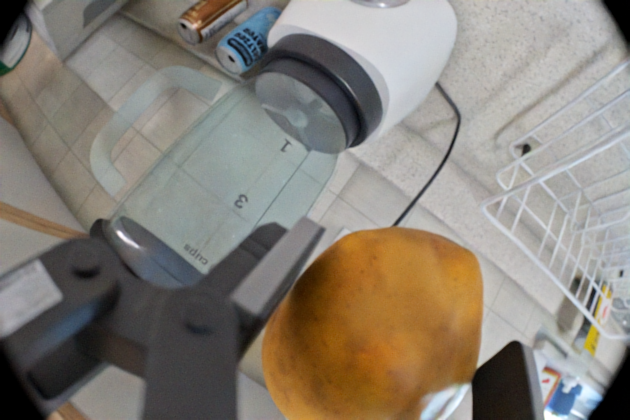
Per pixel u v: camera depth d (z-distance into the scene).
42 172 0.405
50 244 0.250
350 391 0.059
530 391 0.052
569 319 0.441
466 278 0.070
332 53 0.230
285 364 0.071
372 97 0.249
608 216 0.302
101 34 0.493
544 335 0.448
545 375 0.442
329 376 0.062
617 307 0.398
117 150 0.436
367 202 0.463
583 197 0.323
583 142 0.266
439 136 0.459
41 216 0.278
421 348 0.059
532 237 0.473
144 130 0.450
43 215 0.287
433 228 0.466
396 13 0.229
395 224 0.355
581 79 0.213
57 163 0.414
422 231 0.083
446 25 0.246
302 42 0.236
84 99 0.451
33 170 0.365
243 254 0.061
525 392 0.053
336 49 0.231
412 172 0.471
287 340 0.073
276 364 0.075
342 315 0.066
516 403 0.053
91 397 0.123
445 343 0.061
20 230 0.204
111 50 0.484
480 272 0.075
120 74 0.472
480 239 0.458
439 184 0.472
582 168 0.293
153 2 0.512
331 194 0.460
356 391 0.058
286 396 0.072
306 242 0.067
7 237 0.171
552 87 0.251
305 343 0.068
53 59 0.466
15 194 0.243
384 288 0.067
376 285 0.068
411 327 0.061
